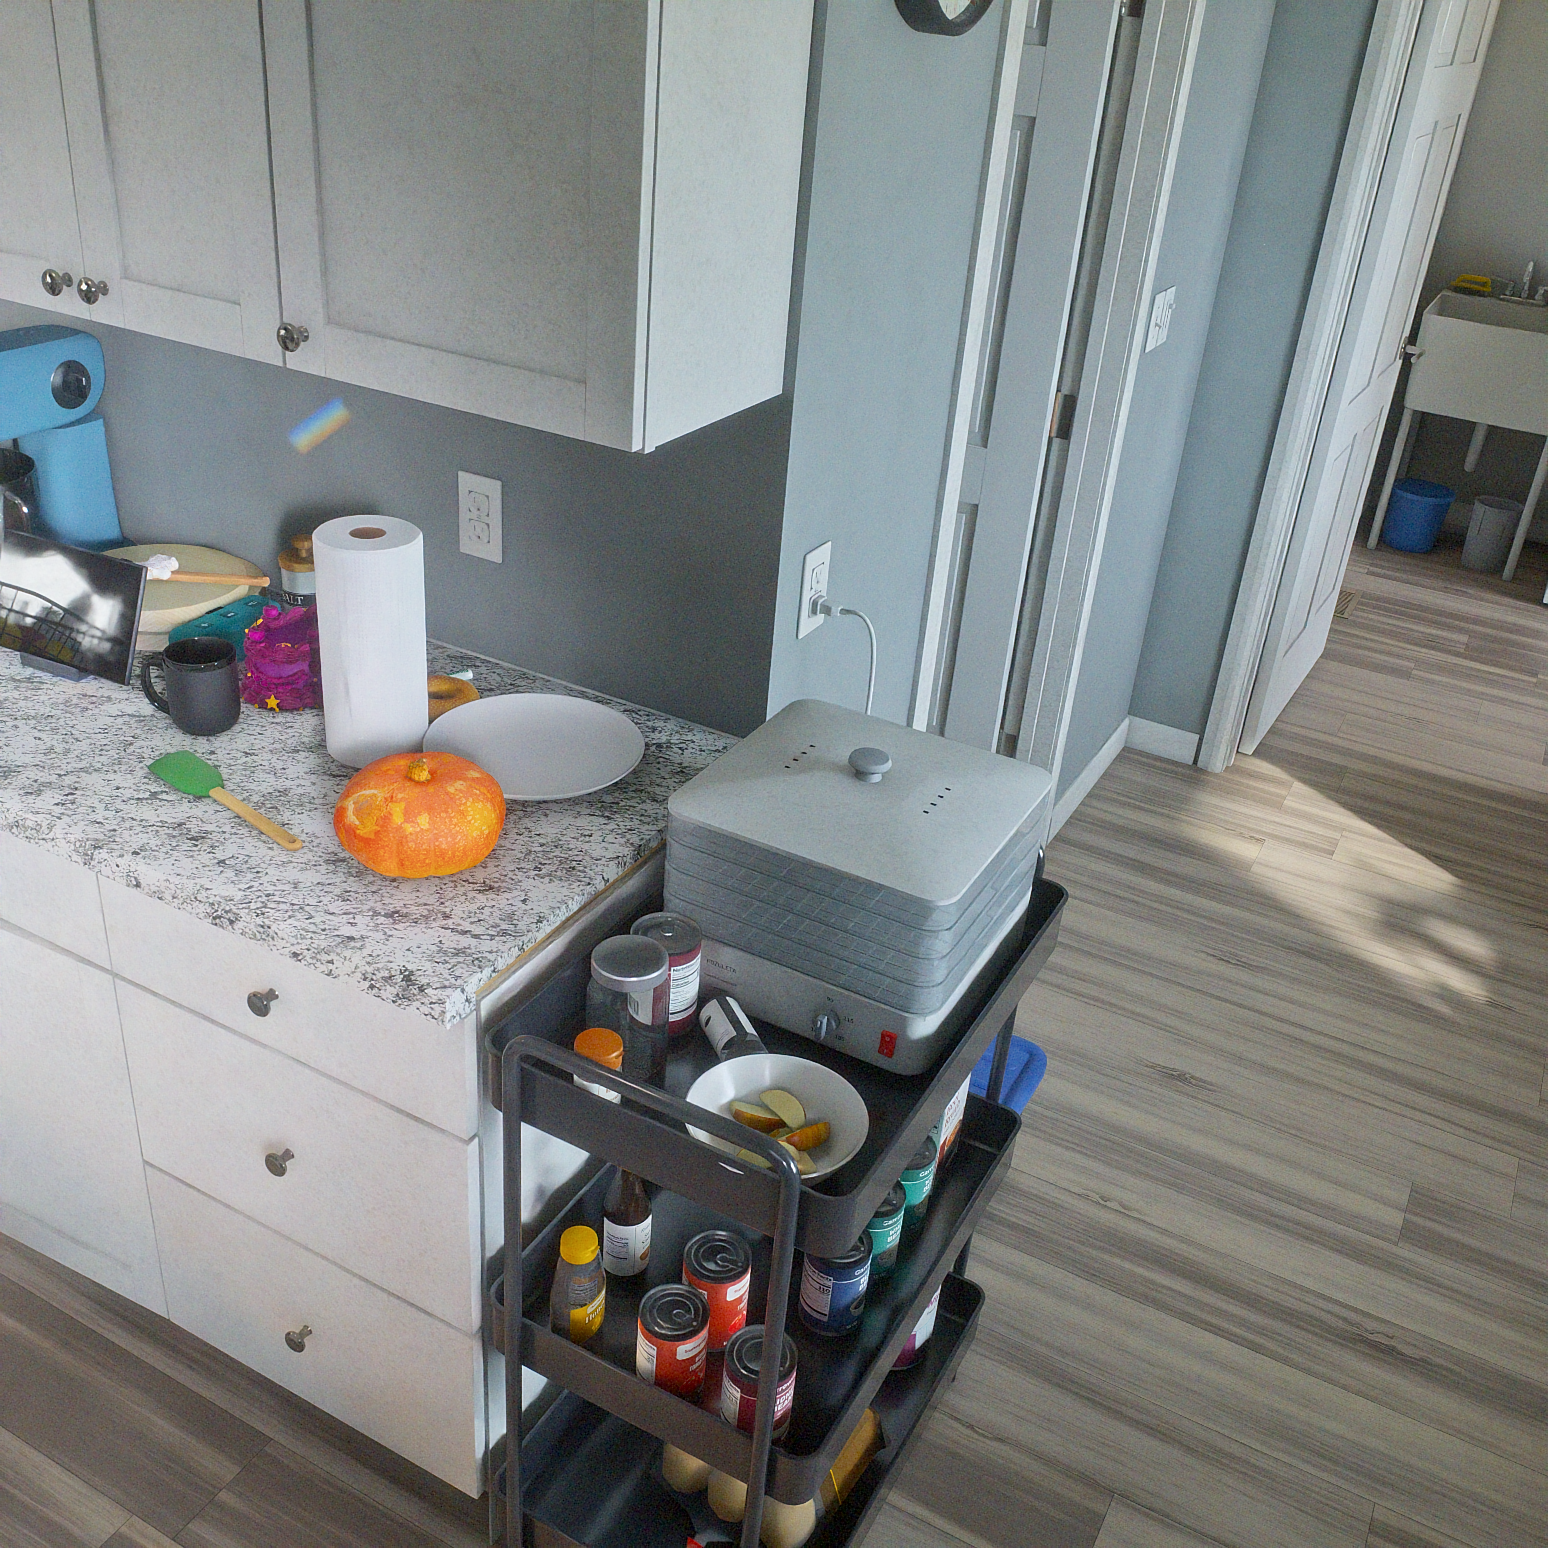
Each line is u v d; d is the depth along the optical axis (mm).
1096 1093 2858
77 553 1997
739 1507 1850
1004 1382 2265
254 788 1805
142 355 2254
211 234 1678
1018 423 3126
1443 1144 2805
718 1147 1475
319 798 1797
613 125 1388
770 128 1579
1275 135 3375
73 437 2216
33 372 2116
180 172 1664
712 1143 1474
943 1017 1598
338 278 1618
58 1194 2114
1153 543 3760
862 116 1720
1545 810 3987
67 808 1735
